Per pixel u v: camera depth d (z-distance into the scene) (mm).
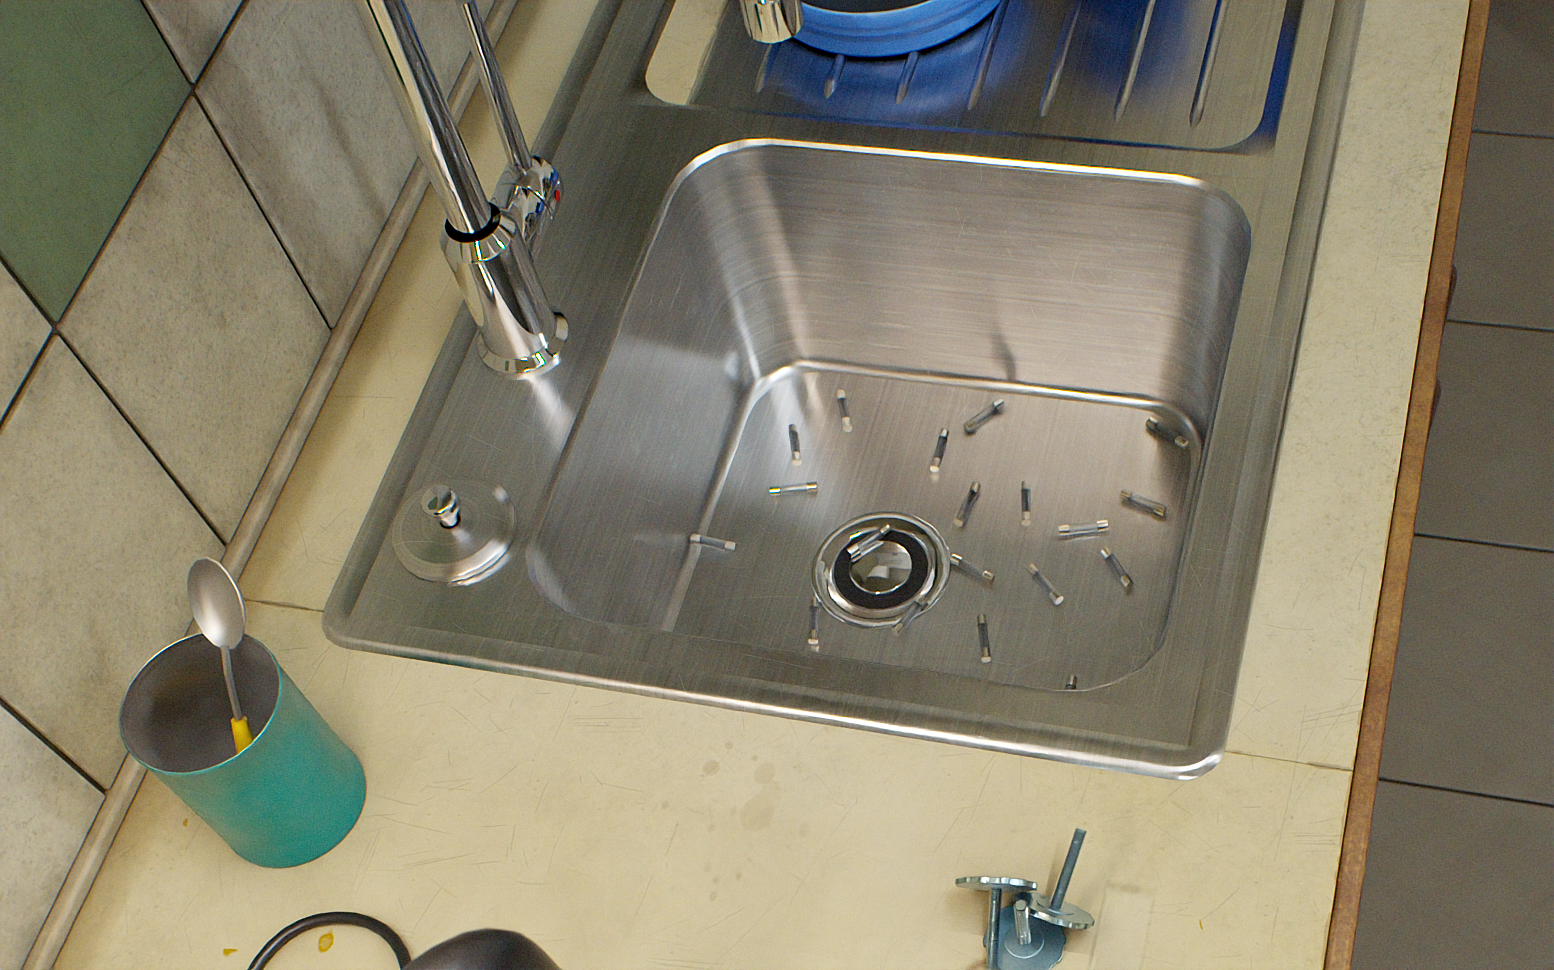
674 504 983
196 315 778
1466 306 1984
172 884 764
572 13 994
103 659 756
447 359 880
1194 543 782
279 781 710
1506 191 2053
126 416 746
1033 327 998
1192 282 935
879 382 1057
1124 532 988
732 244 980
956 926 714
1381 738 731
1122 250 932
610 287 892
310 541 842
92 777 765
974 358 1032
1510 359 1943
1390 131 884
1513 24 2174
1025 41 948
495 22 983
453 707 790
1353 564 771
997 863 725
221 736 763
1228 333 838
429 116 740
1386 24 918
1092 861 721
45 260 680
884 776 749
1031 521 999
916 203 939
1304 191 868
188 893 761
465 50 965
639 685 780
